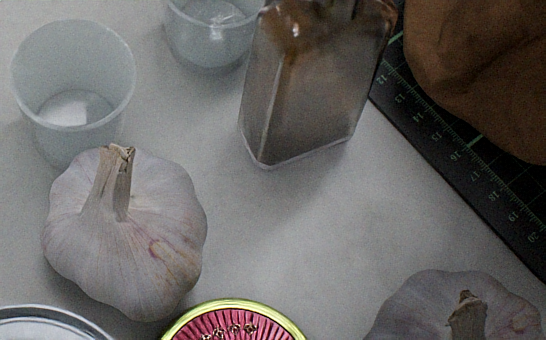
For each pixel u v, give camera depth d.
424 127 0.493
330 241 0.477
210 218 0.482
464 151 0.488
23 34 0.517
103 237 0.433
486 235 0.477
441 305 0.421
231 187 0.487
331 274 0.471
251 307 0.463
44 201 0.486
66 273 0.450
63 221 0.441
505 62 0.455
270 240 0.478
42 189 0.488
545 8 0.419
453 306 0.420
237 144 0.494
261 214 0.482
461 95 0.471
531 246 0.472
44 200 0.486
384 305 0.434
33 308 0.363
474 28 0.442
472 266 0.472
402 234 0.478
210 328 0.460
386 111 0.496
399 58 0.506
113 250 0.434
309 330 0.463
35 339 0.362
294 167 0.490
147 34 0.516
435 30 0.462
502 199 0.480
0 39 0.516
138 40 0.515
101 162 0.421
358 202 0.483
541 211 0.477
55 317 0.365
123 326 0.465
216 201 0.485
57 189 0.452
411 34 0.473
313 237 0.478
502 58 0.451
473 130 0.492
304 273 0.472
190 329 0.460
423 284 0.430
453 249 0.475
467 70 0.453
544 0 0.418
